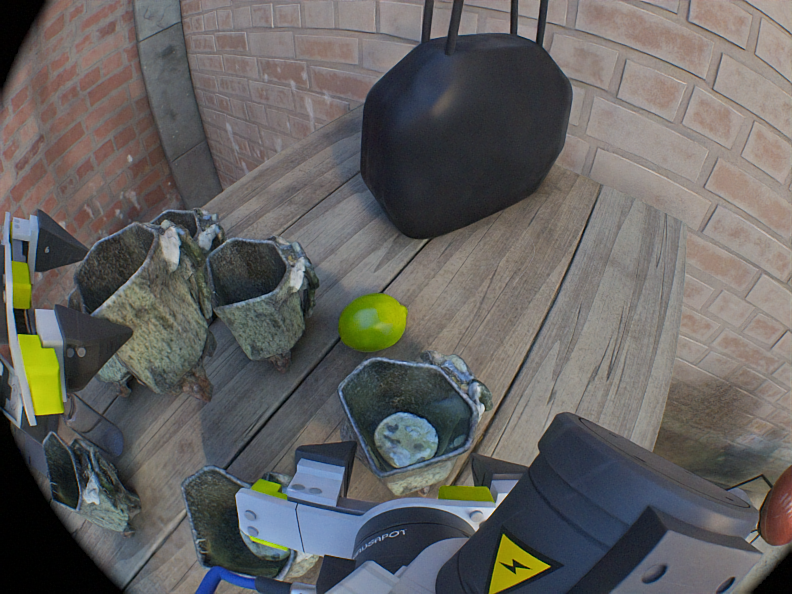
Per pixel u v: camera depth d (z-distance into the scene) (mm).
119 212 1180
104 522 121
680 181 542
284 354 330
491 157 420
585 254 473
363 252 459
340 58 780
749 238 499
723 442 818
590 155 621
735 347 638
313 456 155
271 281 338
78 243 156
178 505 215
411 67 353
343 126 690
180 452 257
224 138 1338
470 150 393
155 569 142
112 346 126
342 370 348
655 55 439
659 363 357
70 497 107
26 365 53
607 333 387
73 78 675
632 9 412
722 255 558
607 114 553
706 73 402
